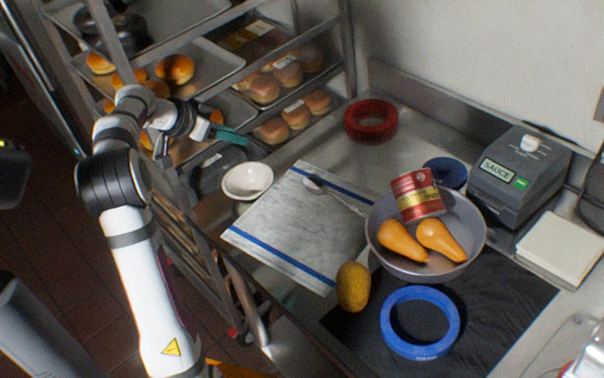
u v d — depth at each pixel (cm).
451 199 118.0
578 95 110.0
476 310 102.6
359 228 121.0
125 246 57.1
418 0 128.4
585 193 119.6
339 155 139.5
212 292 186.8
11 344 48.7
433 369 95.4
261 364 196.8
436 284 107.8
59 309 227.0
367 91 157.9
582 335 94.8
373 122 147.3
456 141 137.4
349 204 125.7
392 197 119.9
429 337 99.9
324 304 108.2
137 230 57.1
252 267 117.3
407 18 134.6
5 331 47.3
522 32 111.6
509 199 110.0
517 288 104.8
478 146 135.0
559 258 106.0
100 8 101.1
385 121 142.9
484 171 113.7
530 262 108.7
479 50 122.9
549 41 108.0
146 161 169.4
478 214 111.6
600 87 105.2
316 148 142.7
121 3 136.6
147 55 115.1
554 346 94.0
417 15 131.4
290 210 127.8
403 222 113.7
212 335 208.2
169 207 176.5
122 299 225.8
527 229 114.7
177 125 88.5
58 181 287.3
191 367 60.8
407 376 95.2
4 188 40.2
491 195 114.8
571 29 103.0
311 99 171.7
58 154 304.5
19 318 47.7
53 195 279.7
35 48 160.1
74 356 55.3
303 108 169.1
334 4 153.5
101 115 158.2
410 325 102.1
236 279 149.2
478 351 96.7
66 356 54.0
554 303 101.6
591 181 116.7
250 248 121.0
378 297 107.5
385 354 98.7
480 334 99.0
